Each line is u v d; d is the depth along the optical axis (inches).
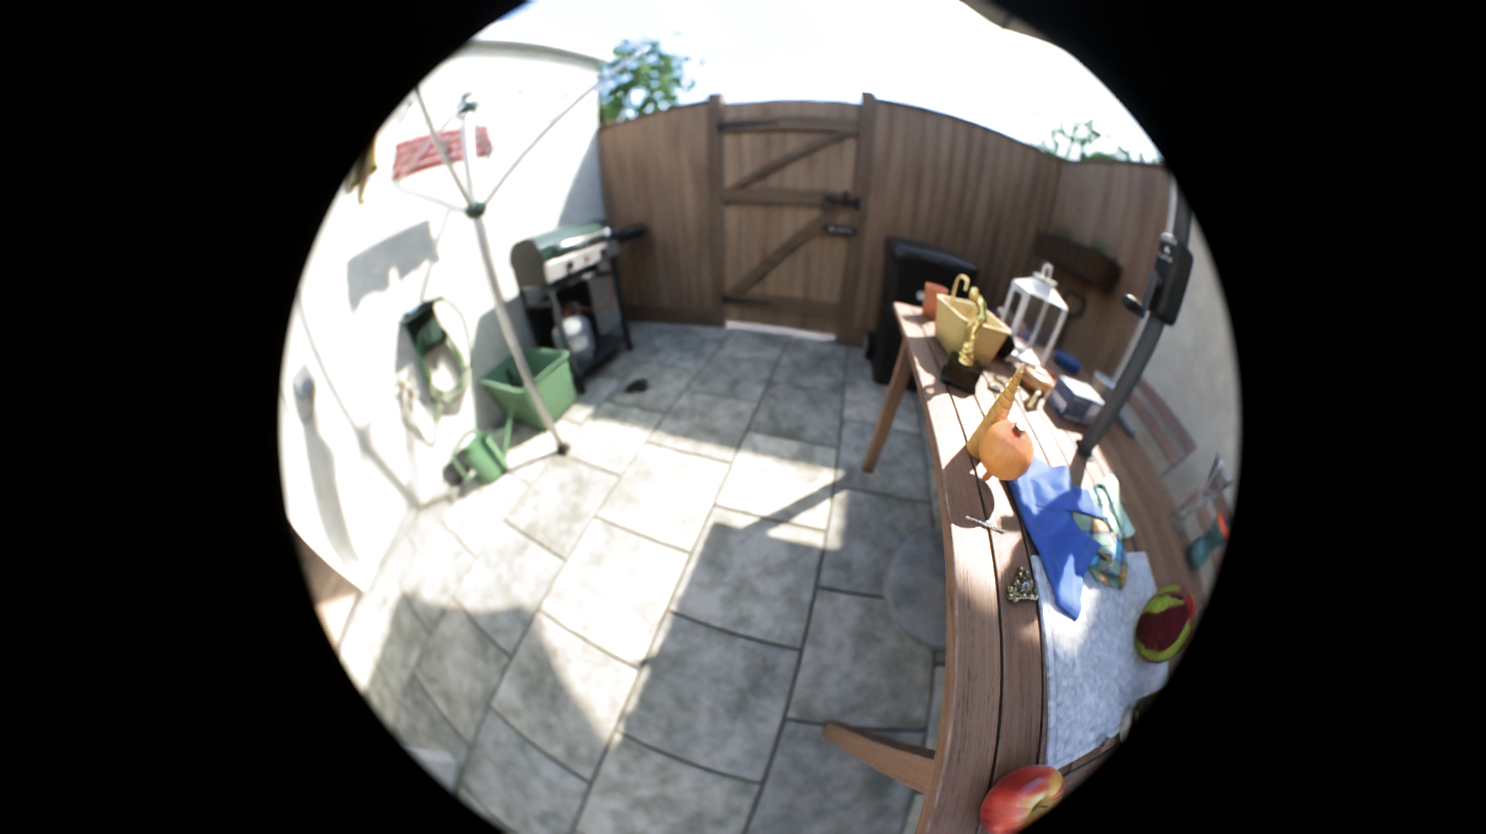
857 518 44.25
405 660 14.78
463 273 39.81
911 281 51.71
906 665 27.00
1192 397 11.31
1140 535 8.68
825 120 47.56
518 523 39.93
